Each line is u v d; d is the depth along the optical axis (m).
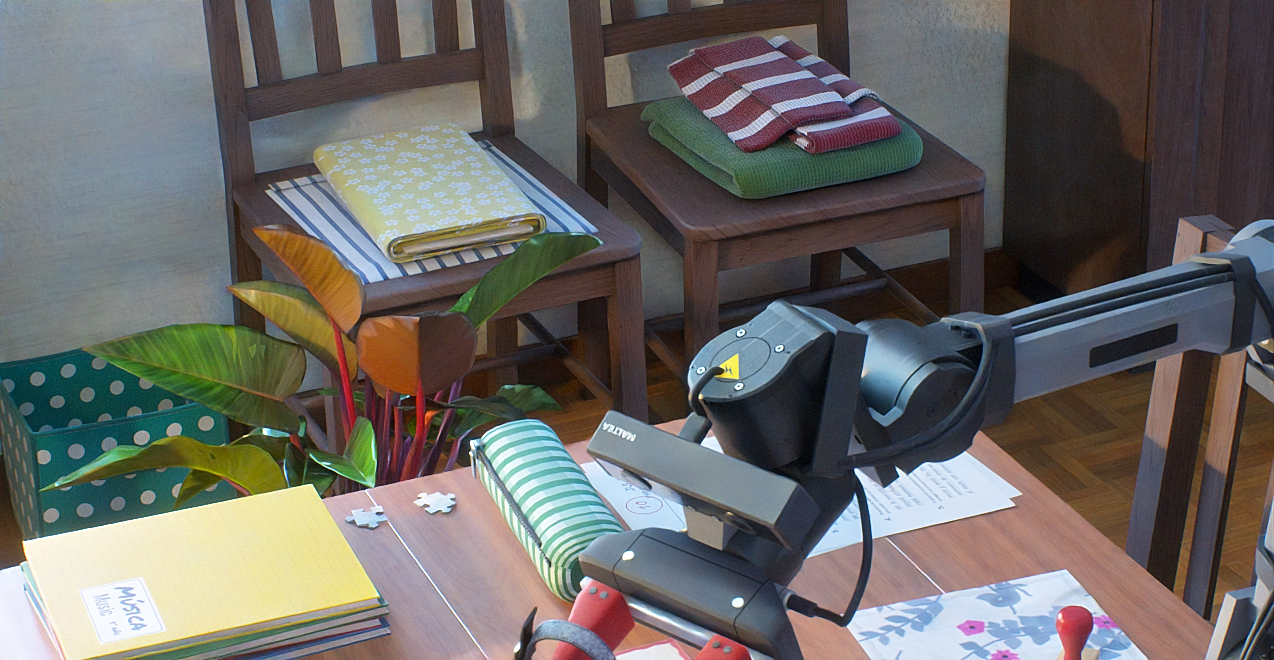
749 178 3.560
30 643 2.102
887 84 4.187
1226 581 3.589
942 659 2.050
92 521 3.603
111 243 3.786
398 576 2.180
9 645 2.100
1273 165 4.012
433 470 3.101
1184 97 3.897
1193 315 1.553
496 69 3.789
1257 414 4.003
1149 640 2.066
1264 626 1.683
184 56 3.722
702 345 3.602
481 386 4.098
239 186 3.684
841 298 3.936
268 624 2.061
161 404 3.842
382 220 3.451
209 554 2.146
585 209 3.584
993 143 4.308
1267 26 3.908
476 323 3.108
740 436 1.434
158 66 3.713
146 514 3.629
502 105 3.807
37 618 2.134
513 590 2.157
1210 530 2.405
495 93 3.798
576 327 4.138
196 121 3.766
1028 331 1.496
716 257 3.559
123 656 2.027
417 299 3.386
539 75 3.947
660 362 4.206
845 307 4.304
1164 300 1.548
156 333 2.934
